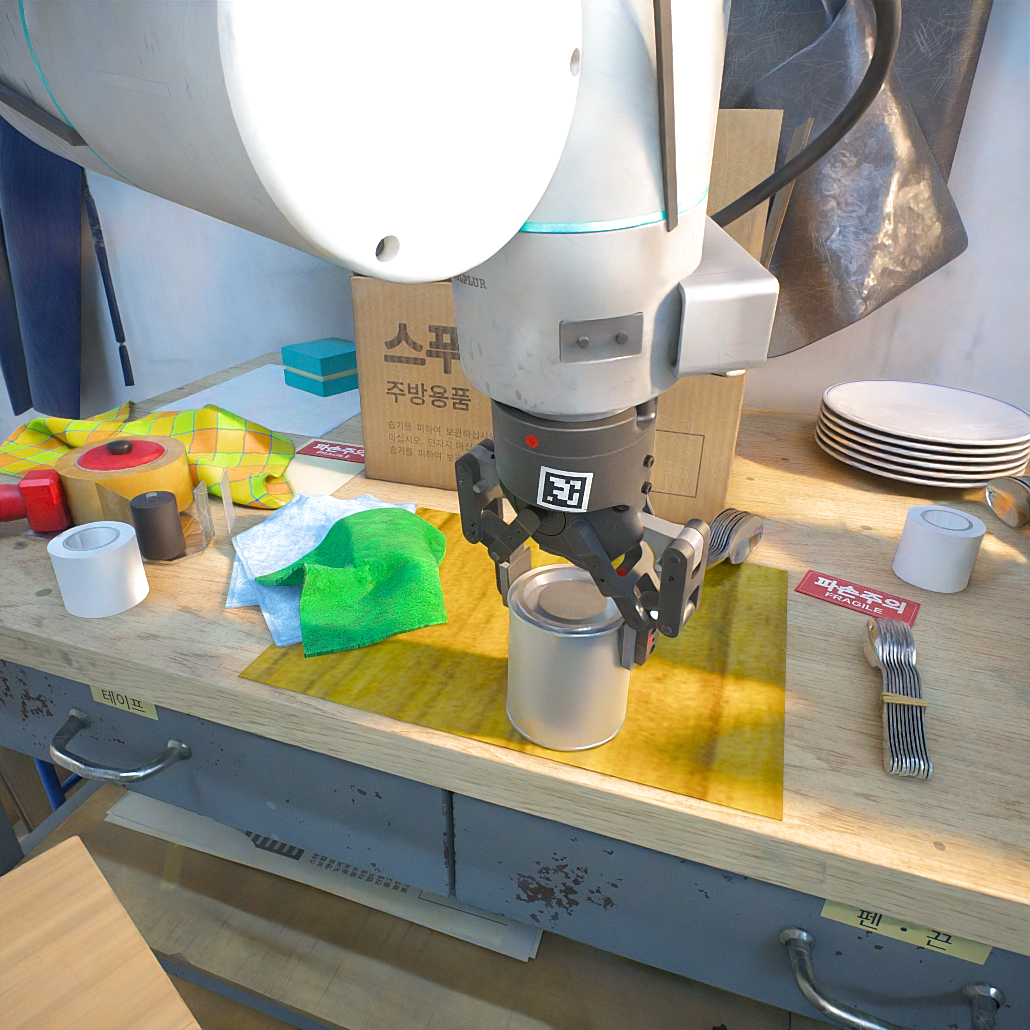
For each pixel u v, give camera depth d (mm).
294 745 516
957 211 801
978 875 351
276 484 735
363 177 156
